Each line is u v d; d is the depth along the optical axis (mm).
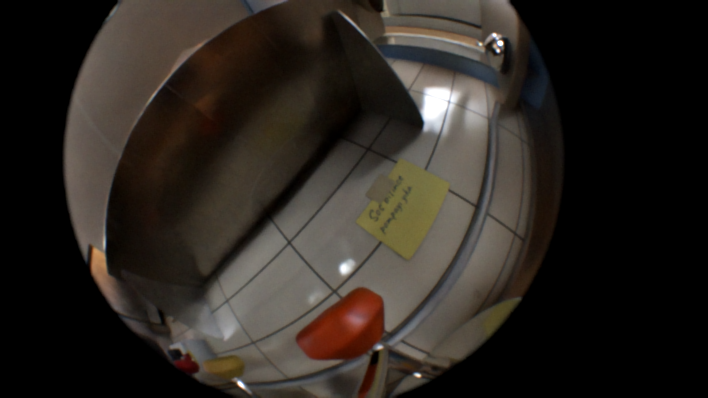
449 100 217
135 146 77
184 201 138
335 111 254
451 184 150
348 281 144
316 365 63
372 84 228
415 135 217
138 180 87
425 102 242
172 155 113
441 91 238
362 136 263
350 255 163
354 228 182
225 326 129
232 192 185
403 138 224
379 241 159
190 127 119
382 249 152
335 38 182
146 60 316
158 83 440
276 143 203
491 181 105
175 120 104
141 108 413
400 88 192
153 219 108
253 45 123
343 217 197
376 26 386
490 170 113
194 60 92
